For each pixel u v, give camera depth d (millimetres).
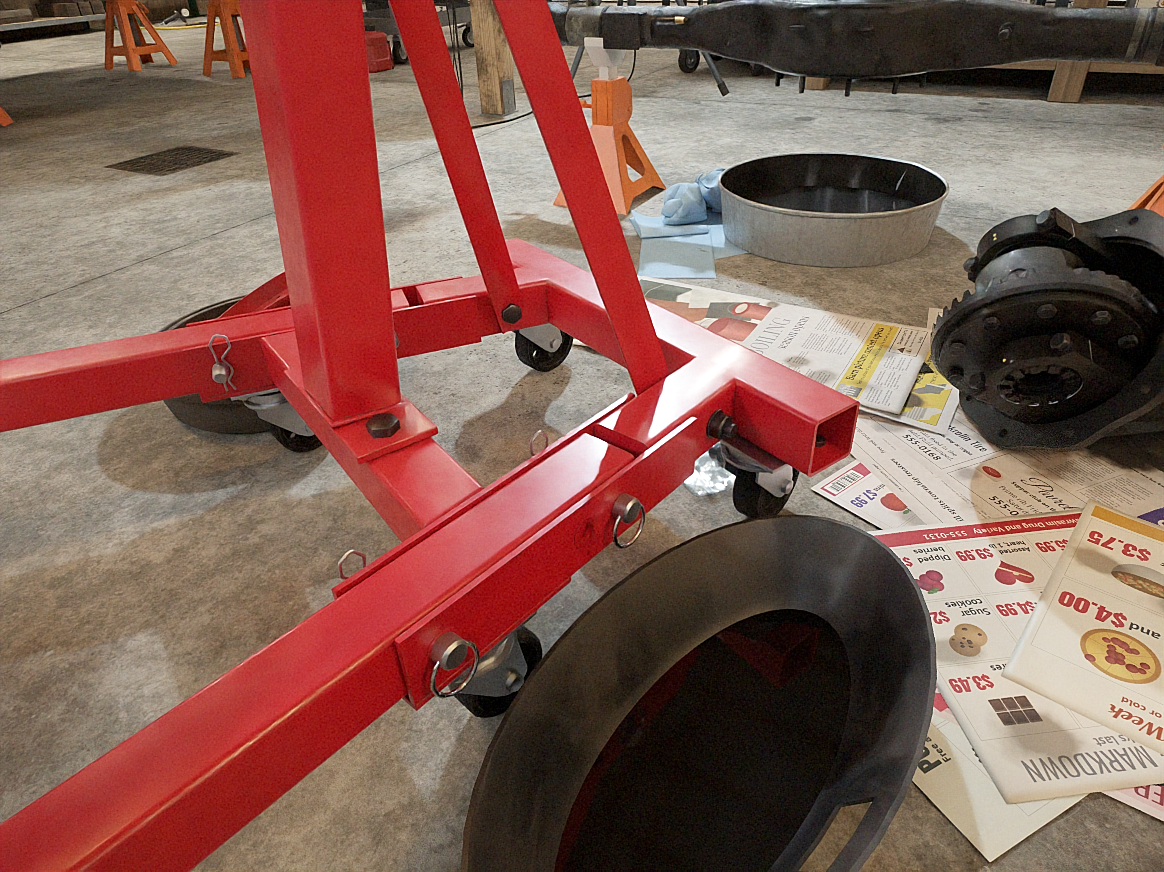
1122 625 666
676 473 658
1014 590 706
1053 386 804
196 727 414
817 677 632
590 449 619
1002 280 774
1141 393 753
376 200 583
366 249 595
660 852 520
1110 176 1764
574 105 577
